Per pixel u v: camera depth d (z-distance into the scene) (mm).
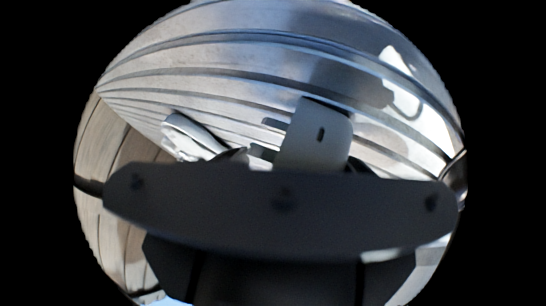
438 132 60
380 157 119
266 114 131
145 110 229
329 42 62
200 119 188
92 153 354
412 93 54
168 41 82
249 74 100
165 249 56
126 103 221
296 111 83
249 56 77
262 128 161
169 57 88
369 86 66
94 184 400
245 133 182
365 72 59
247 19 51
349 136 84
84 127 265
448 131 52
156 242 58
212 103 142
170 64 97
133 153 588
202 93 140
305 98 91
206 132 208
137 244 716
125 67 102
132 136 551
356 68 60
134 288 626
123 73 115
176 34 63
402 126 83
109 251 471
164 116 222
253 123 164
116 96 198
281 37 66
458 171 57
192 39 75
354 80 67
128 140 536
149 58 89
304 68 74
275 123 110
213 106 147
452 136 51
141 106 212
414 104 58
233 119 167
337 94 92
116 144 486
